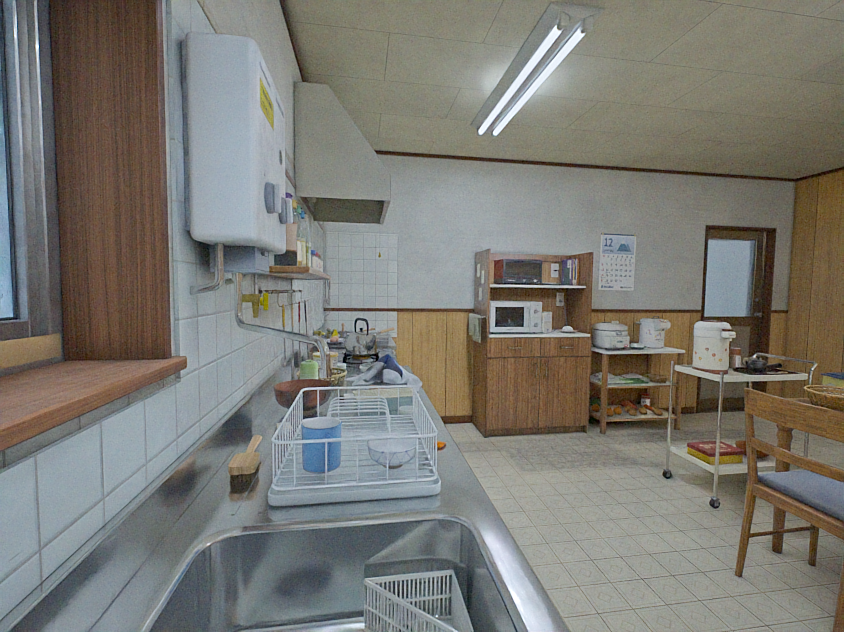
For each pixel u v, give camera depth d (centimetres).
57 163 65.6
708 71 225.4
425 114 285.2
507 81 234.7
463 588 73.1
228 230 77.2
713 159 373.0
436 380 383.0
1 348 55.8
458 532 74.2
